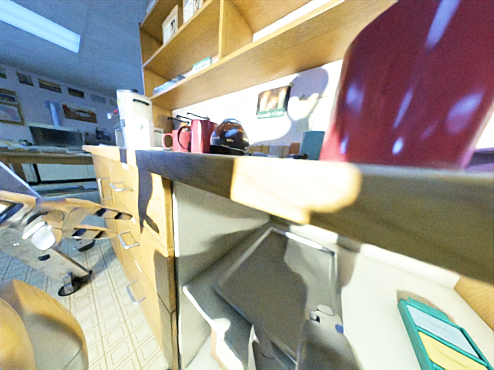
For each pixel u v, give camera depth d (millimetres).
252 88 748
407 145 71
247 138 293
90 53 1844
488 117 65
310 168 63
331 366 69
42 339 162
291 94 630
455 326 286
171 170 150
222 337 262
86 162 1667
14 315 108
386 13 72
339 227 59
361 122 83
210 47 803
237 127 277
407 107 69
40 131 2565
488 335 295
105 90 3009
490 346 276
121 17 1301
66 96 2828
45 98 2642
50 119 2737
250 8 578
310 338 86
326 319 120
